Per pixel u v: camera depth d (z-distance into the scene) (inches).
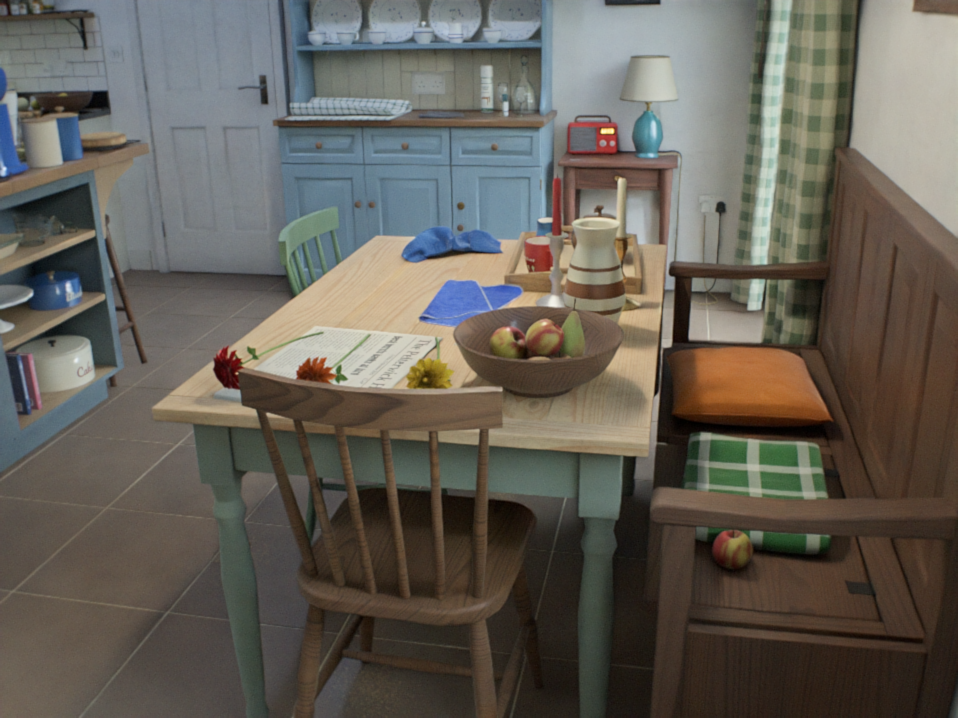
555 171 188.40
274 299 190.16
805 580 64.29
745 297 178.13
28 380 125.04
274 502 112.18
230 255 206.98
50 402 128.76
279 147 196.13
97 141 135.10
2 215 131.38
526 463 62.72
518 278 88.08
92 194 132.57
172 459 123.27
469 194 175.01
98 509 111.01
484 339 69.23
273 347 70.43
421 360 64.43
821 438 85.15
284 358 72.50
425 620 62.47
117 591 95.12
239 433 66.36
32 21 198.48
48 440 129.17
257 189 200.58
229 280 204.07
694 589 63.65
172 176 203.15
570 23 178.03
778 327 115.32
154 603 93.14
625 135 183.27
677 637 59.23
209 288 198.66
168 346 164.78
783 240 112.20
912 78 76.83
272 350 74.78
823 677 58.73
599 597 65.16
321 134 176.61
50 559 100.79
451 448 63.44
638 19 175.39
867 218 85.70
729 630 59.42
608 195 187.98
